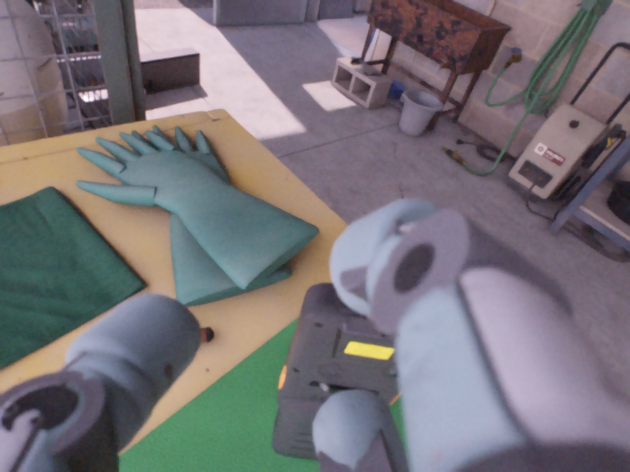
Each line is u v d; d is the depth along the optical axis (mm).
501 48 2584
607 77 2213
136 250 438
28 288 375
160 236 459
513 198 2378
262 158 610
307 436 280
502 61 2603
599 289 1947
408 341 52
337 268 96
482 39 2368
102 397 81
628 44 2018
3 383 318
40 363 334
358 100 2843
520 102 2608
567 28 2193
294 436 282
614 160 1865
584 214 2045
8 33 581
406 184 2242
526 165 2344
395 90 3037
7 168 484
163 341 102
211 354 372
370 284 78
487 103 2592
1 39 572
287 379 232
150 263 430
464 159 2592
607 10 2112
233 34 3277
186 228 447
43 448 69
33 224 428
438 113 2691
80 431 73
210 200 450
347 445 115
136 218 471
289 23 3762
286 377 232
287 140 2306
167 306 109
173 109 2286
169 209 444
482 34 2330
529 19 2403
